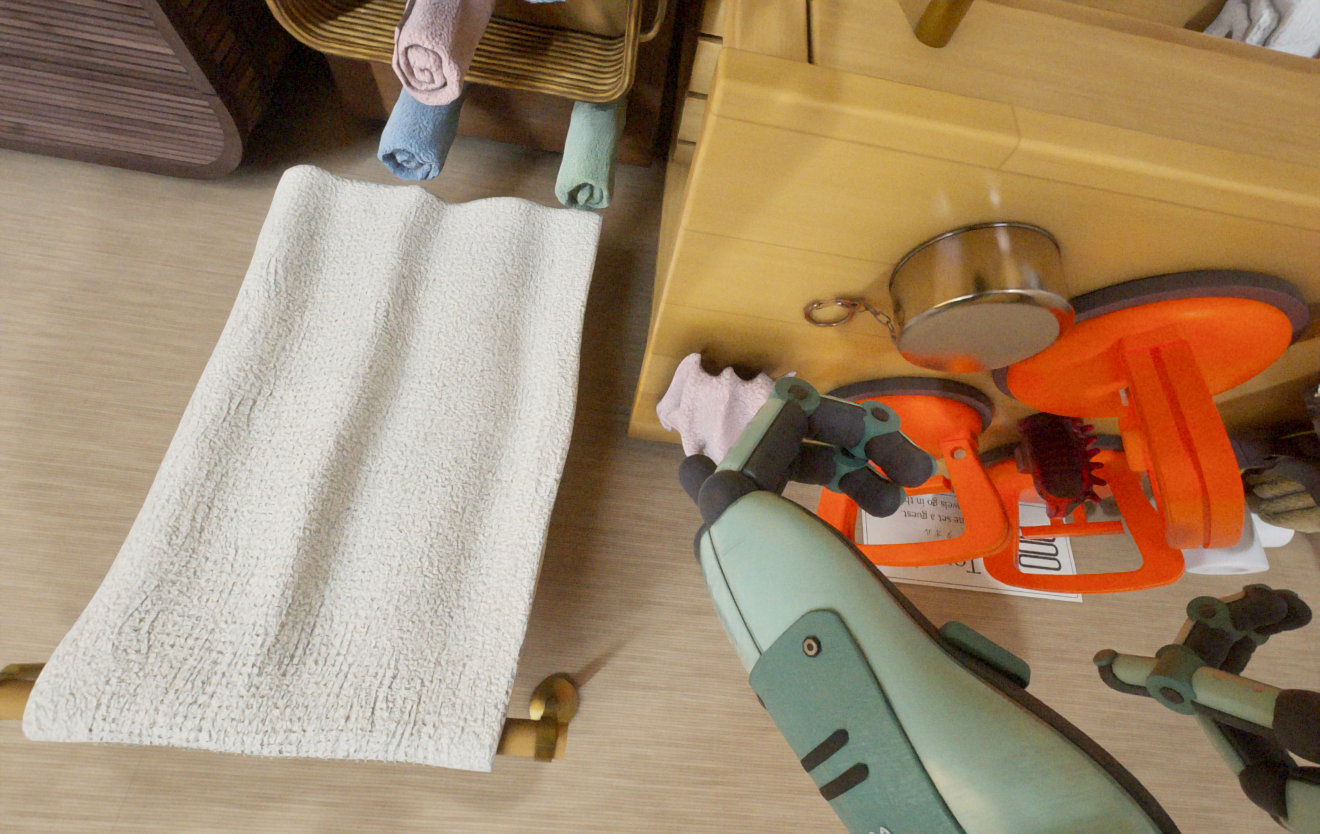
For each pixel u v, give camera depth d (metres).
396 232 0.419
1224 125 0.219
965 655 0.092
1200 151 0.193
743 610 0.110
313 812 0.350
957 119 0.180
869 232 0.223
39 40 0.386
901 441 0.149
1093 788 0.072
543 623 0.413
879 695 0.086
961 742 0.079
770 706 0.106
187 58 0.387
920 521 0.489
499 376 0.396
